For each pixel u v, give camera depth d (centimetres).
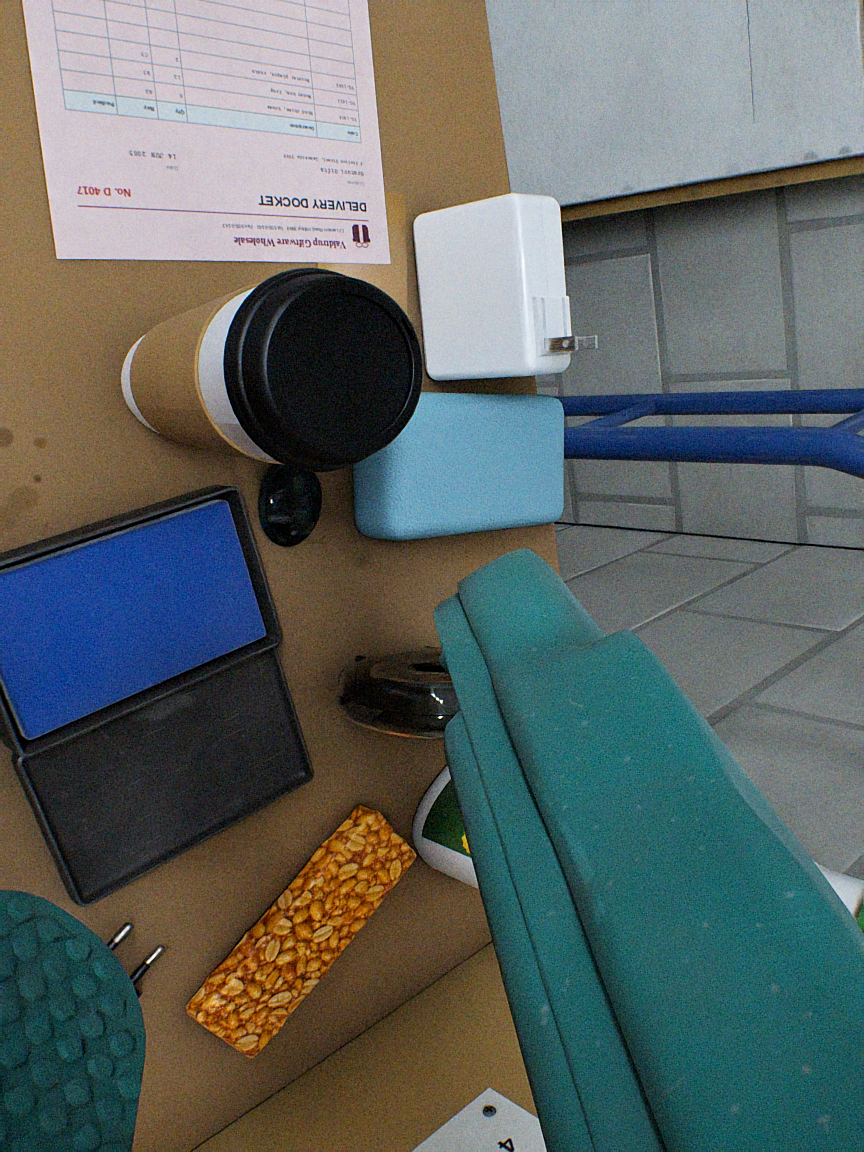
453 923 50.6
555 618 7.7
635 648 6.5
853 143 104.7
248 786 40.6
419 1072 43.8
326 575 42.6
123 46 33.7
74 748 35.2
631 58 115.1
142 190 34.9
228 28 36.4
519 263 39.5
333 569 42.8
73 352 33.9
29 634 32.6
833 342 122.4
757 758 76.6
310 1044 44.8
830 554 127.8
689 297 134.9
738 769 6.1
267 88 37.8
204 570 36.9
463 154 45.2
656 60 113.6
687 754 5.5
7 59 31.2
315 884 42.2
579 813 5.5
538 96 123.3
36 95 31.9
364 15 40.5
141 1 33.9
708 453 60.6
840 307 120.4
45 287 33.0
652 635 107.1
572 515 163.0
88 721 34.6
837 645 97.4
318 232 40.2
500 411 44.0
